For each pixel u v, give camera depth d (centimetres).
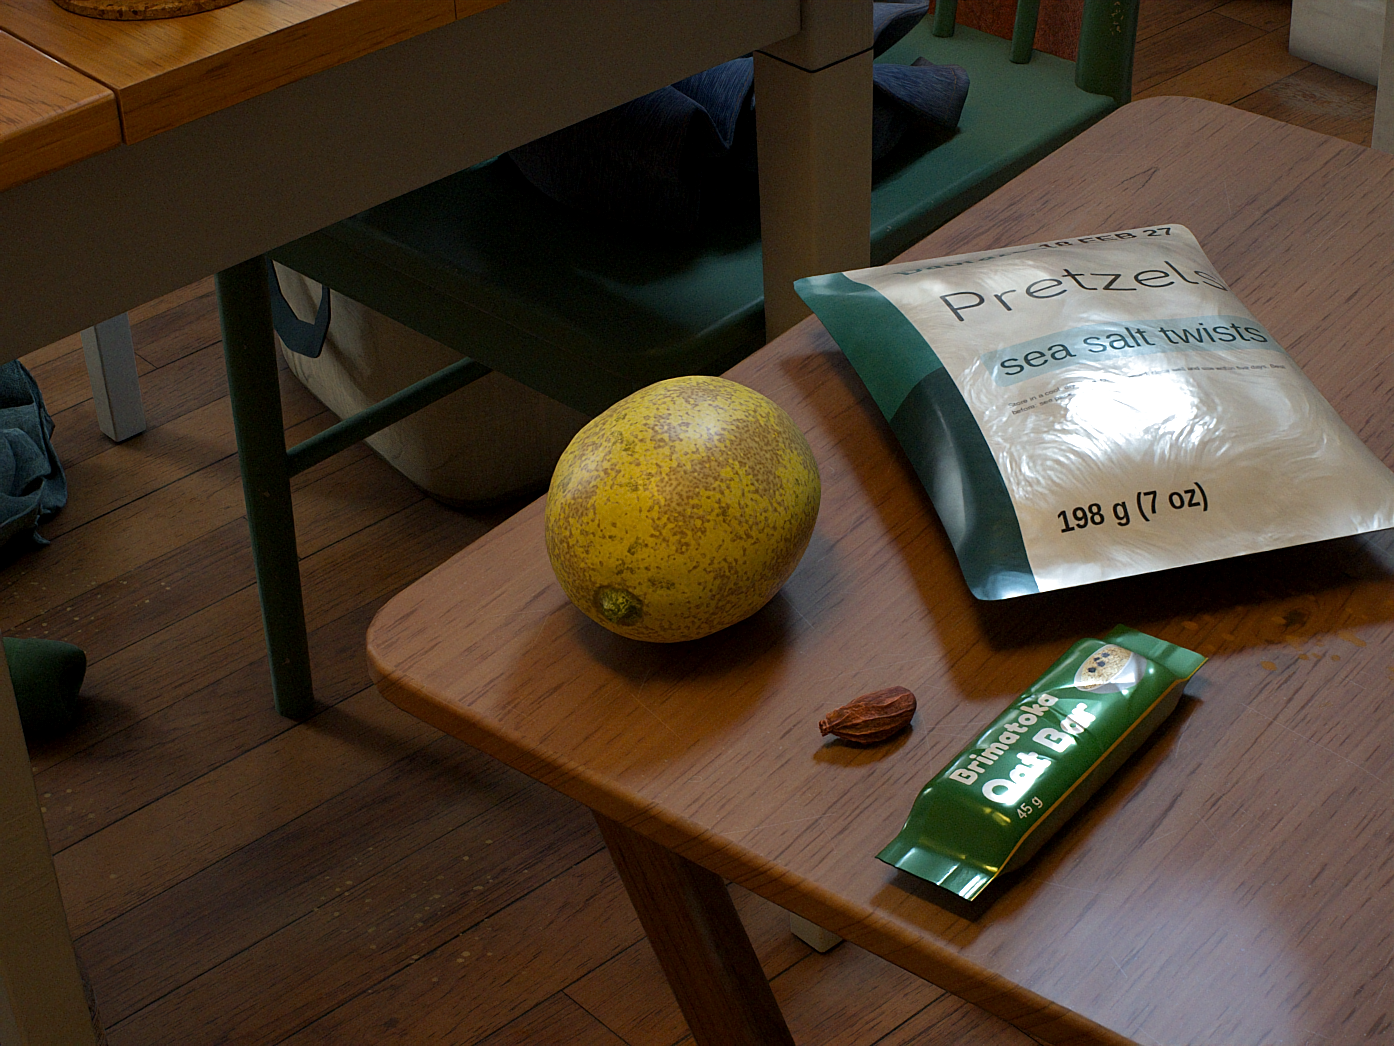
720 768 71.2
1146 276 84.4
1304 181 99.2
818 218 127.4
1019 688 73.6
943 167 146.4
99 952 160.4
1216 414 77.6
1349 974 63.3
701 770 71.2
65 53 95.2
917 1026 152.5
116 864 167.4
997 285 84.5
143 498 203.7
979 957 64.6
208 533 199.2
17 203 96.0
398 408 174.6
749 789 70.4
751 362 89.2
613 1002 155.3
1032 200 98.5
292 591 173.8
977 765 67.7
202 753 176.7
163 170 100.1
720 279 136.4
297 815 170.9
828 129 125.0
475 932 160.9
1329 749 70.7
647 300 134.8
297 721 179.3
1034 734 68.6
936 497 77.4
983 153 147.7
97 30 96.9
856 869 67.5
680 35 116.3
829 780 70.6
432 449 197.0
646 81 116.0
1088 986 63.5
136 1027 154.8
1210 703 72.6
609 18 112.8
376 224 143.4
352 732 178.1
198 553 197.0
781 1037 83.8
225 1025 154.7
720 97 135.1
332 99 104.3
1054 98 153.6
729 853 68.6
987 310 82.9
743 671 74.8
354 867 166.4
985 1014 153.1
